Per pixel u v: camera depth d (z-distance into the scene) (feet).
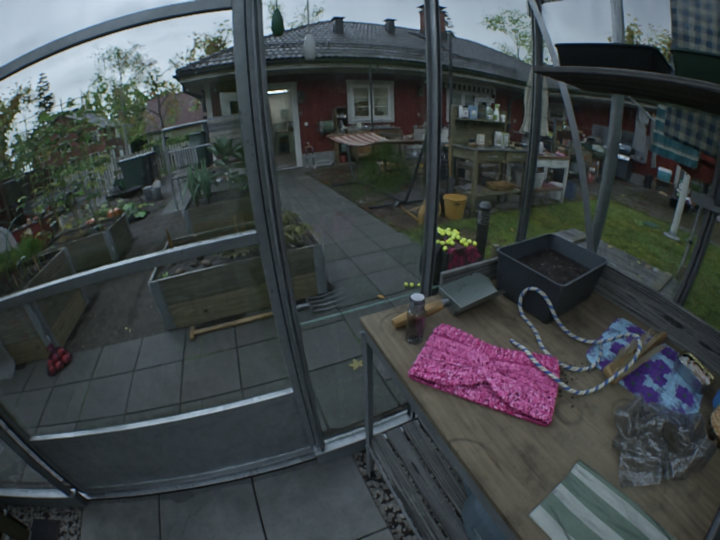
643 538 0.570
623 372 1.254
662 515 0.613
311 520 2.858
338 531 2.736
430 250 2.633
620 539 0.619
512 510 0.900
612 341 1.649
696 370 1.147
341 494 3.171
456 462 1.240
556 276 2.082
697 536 0.424
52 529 1.876
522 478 1.017
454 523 2.031
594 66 1.233
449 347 1.719
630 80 1.052
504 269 2.158
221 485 3.188
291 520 2.848
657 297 1.613
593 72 1.191
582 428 1.161
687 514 0.543
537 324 1.922
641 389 1.250
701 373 1.111
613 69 1.066
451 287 2.194
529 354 1.564
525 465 1.069
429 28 1.784
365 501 3.077
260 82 1.588
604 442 1.054
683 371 1.206
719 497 0.497
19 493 1.905
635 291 1.803
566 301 1.860
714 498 0.512
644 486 0.776
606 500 0.795
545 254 2.385
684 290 1.471
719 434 0.712
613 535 0.648
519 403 1.300
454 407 1.418
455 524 2.021
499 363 1.571
